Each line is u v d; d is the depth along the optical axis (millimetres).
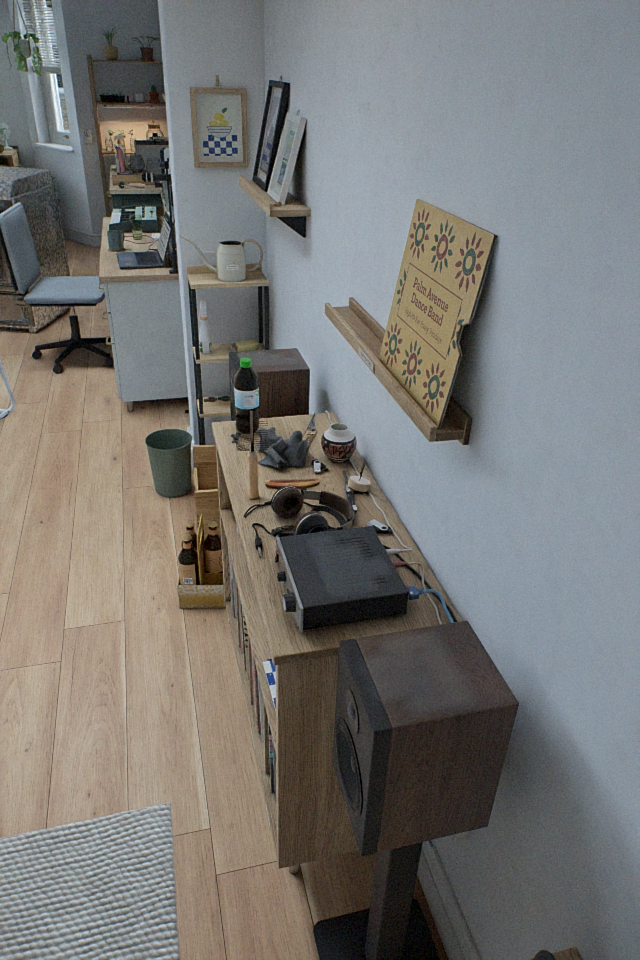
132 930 1521
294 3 1985
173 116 2487
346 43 1578
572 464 888
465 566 1241
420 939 1510
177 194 2621
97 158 6607
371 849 1066
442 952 1507
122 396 3686
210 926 1539
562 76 825
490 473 1110
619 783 861
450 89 1107
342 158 1696
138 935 1512
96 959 1467
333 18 1651
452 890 1471
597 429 830
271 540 1456
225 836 1718
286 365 2024
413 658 1036
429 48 1165
